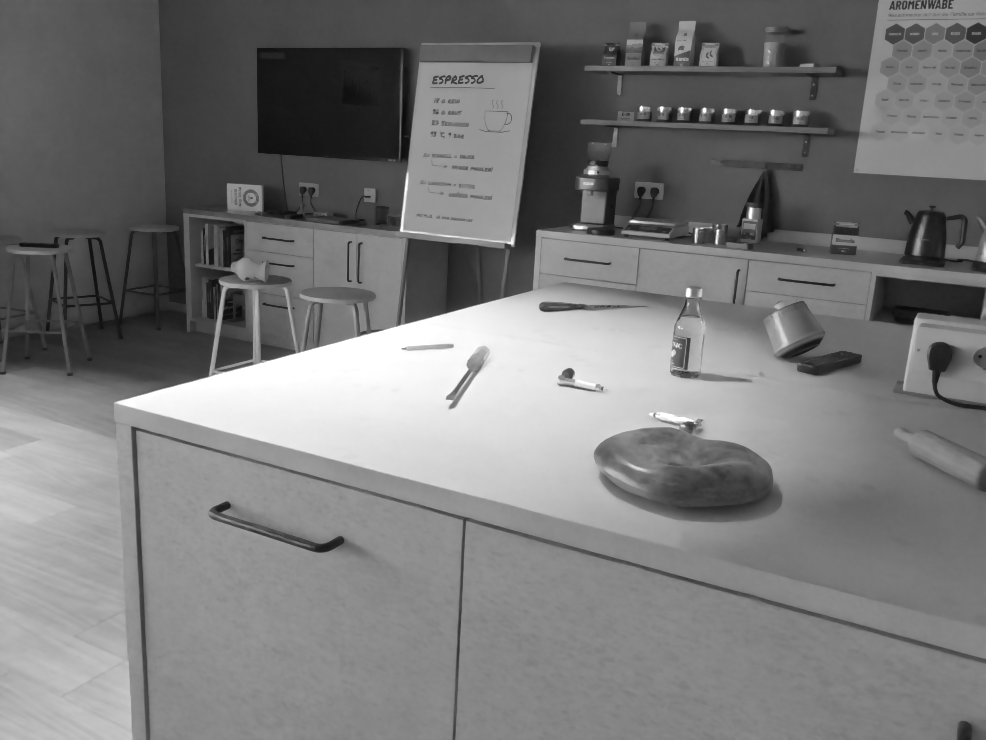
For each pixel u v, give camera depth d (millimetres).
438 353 1759
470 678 1125
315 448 1194
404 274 4932
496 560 1072
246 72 5820
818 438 1348
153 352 5321
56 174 5611
